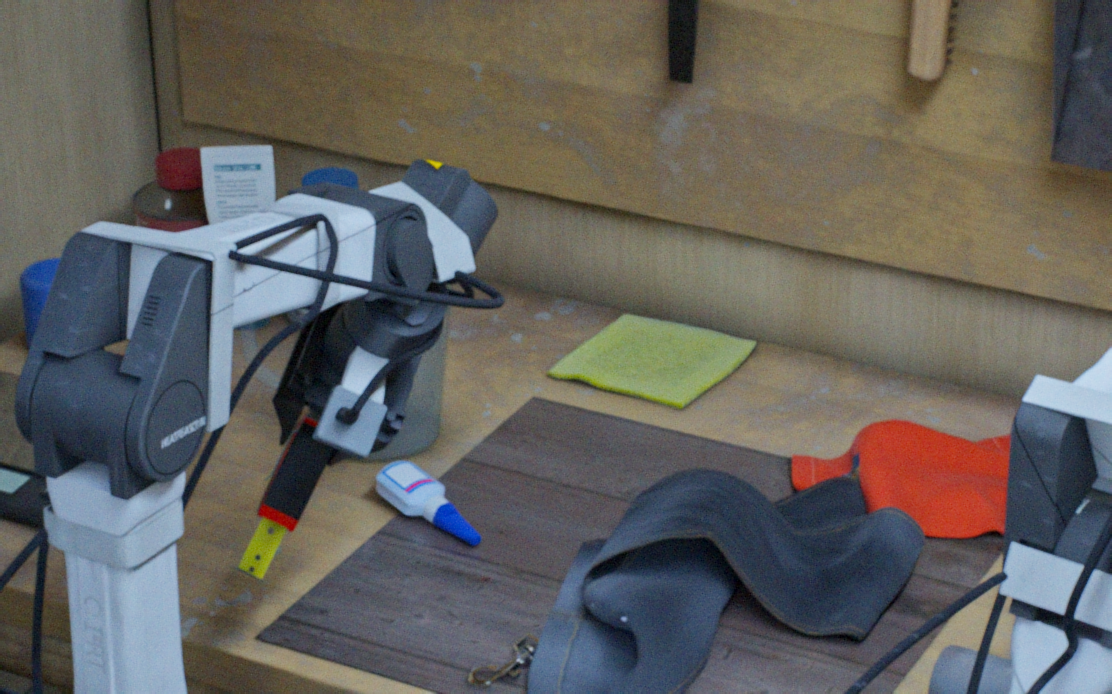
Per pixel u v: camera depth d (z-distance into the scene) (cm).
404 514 229.2
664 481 225.1
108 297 167.9
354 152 266.5
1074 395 151.1
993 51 231.5
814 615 213.8
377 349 192.3
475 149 259.8
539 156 256.8
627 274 259.3
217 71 270.4
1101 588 151.9
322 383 198.3
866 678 152.5
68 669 225.1
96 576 169.2
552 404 244.8
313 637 213.7
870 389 246.5
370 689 207.9
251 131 271.3
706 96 246.0
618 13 246.8
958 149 236.6
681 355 251.6
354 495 232.3
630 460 236.1
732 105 245.1
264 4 264.5
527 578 220.4
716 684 207.4
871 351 250.2
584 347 253.1
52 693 214.7
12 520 229.8
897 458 230.7
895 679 207.6
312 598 218.5
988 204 237.3
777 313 253.3
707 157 248.4
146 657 172.0
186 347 164.9
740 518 217.2
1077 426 151.5
